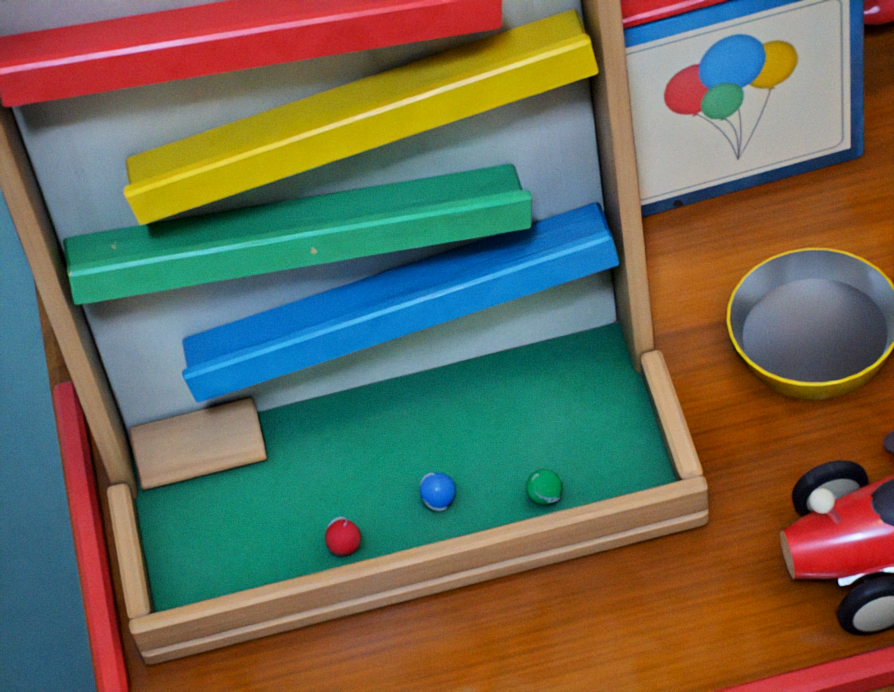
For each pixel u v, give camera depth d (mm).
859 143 1267
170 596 1151
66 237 1096
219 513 1175
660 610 1132
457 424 1189
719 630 1122
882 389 1189
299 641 1144
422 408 1197
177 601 1149
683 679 1109
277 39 991
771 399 1193
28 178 1041
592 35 1051
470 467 1174
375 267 1151
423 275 1145
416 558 1128
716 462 1175
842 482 1129
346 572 1127
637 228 1118
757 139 1246
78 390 1121
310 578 1128
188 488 1186
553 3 1054
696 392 1201
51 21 1005
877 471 1162
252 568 1155
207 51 988
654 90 1204
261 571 1153
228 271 1082
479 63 1051
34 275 1063
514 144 1111
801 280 1228
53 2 998
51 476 1619
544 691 1114
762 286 1223
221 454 1186
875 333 1204
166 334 1154
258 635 1144
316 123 1034
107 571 1163
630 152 1082
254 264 1082
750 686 1085
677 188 1258
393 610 1148
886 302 1206
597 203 1147
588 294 1195
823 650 1109
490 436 1183
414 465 1178
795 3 1184
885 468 1162
